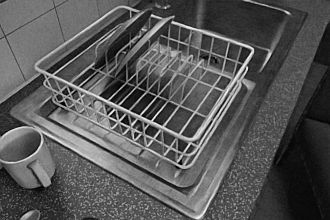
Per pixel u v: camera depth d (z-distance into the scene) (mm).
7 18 630
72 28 811
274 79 765
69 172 571
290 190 1537
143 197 538
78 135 632
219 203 532
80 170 575
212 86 718
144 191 543
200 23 1197
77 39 846
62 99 678
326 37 2521
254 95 722
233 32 1158
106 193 542
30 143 559
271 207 1472
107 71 734
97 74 777
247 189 552
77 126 655
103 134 641
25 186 536
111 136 637
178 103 704
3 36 639
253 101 708
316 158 1201
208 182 558
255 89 737
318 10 1019
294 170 1619
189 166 559
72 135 630
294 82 760
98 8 872
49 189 546
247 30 1123
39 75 765
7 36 647
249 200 537
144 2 1040
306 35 911
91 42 869
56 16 745
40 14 701
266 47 1123
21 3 646
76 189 547
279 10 1019
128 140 599
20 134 536
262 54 1105
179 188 553
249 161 594
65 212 517
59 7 743
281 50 851
